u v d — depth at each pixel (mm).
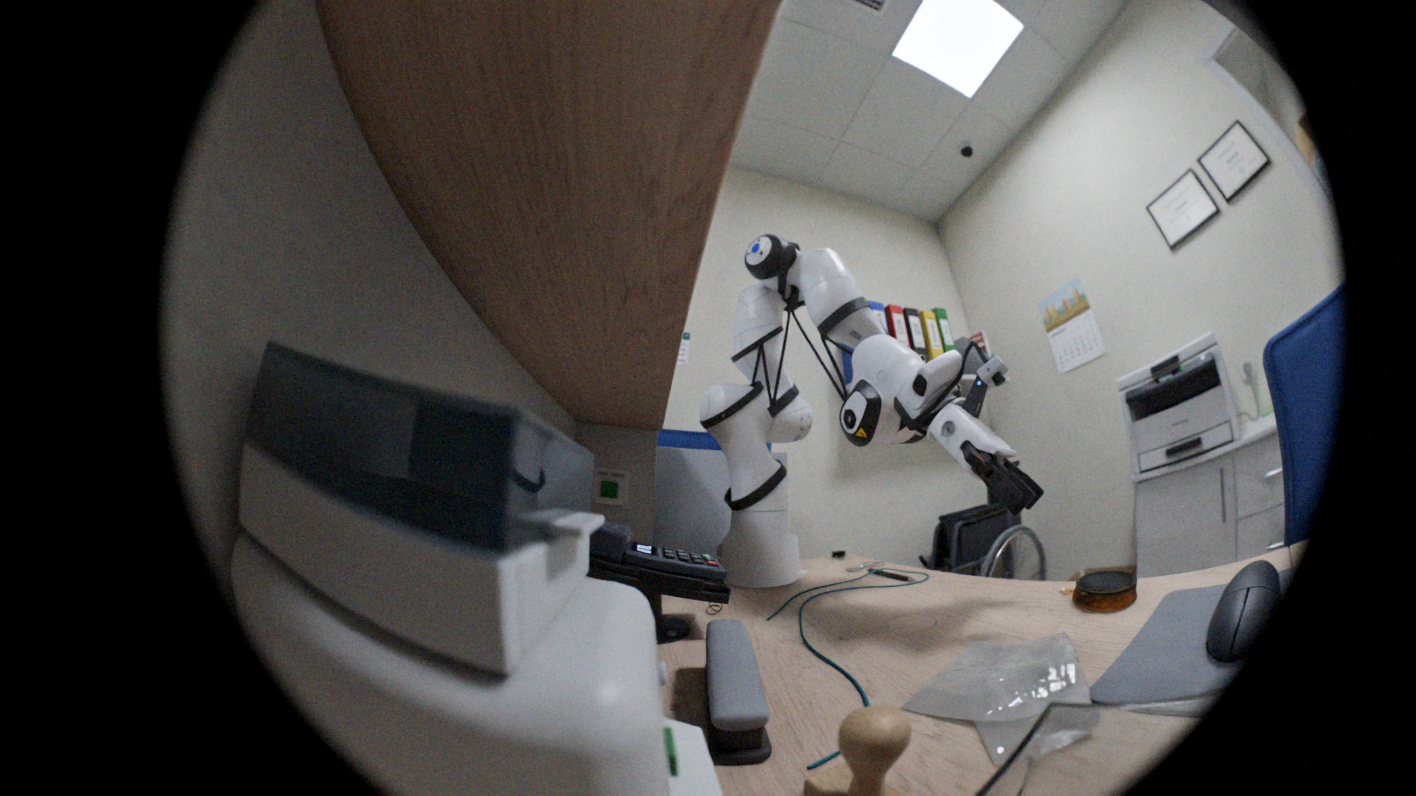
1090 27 813
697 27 88
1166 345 784
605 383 440
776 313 767
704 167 145
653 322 281
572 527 88
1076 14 792
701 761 69
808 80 1526
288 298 60
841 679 191
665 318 274
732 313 1616
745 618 355
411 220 148
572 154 132
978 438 333
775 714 148
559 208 161
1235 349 440
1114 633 105
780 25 1252
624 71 100
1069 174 1290
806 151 1960
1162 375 608
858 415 507
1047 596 233
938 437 380
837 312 617
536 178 141
